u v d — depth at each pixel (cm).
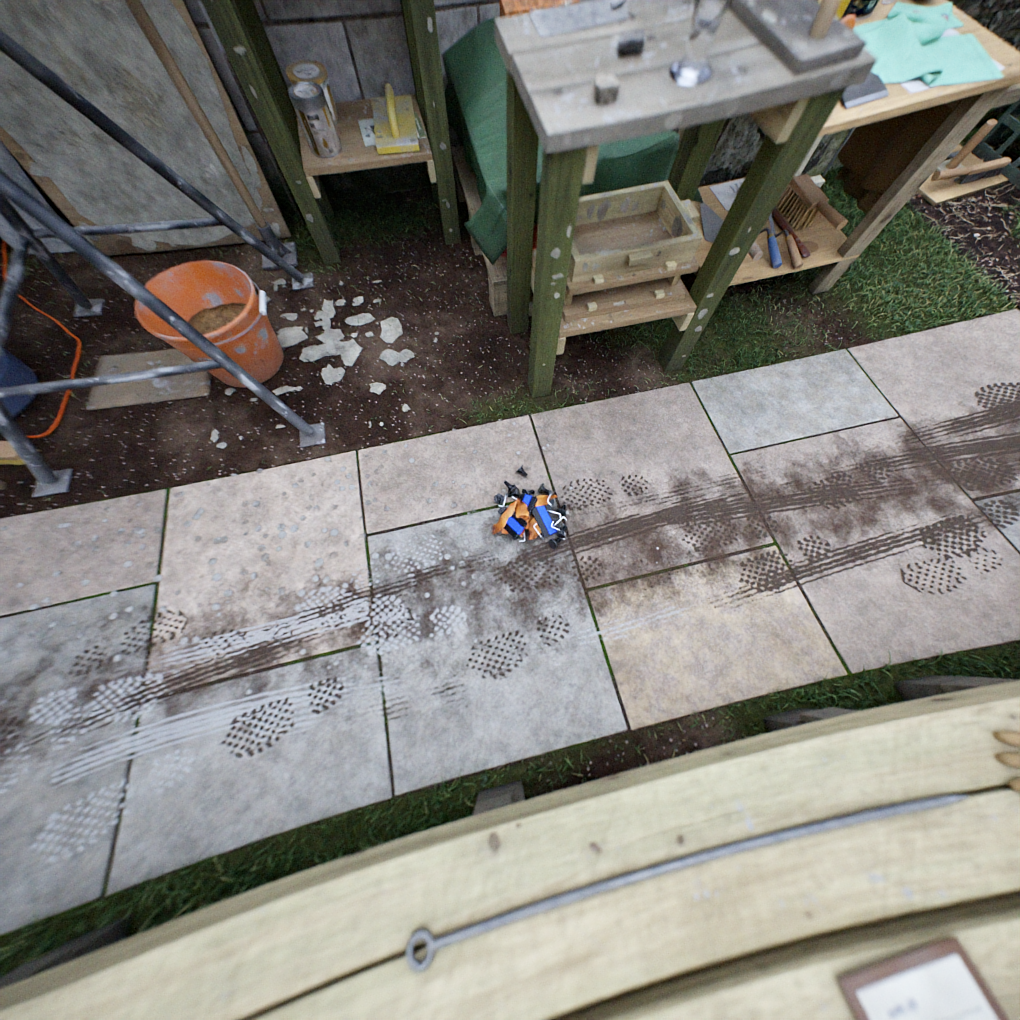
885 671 98.5
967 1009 57.5
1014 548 111.5
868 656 100.6
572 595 107.2
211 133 126.3
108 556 112.9
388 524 115.7
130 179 146.0
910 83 101.6
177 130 139.8
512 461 123.3
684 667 99.9
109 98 133.5
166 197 150.4
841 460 122.1
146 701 98.3
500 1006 58.1
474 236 124.3
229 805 90.1
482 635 103.4
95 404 132.7
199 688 99.2
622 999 60.1
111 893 85.6
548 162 73.7
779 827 65.2
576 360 139.2
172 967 60.5
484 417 130.0
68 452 126.2
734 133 153.3
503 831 65.0
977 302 144.1
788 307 147.6
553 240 84.6
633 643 102.2
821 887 62.7
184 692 98.9
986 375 133.4
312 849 86.9
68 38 125.5
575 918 61.1
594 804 66.3
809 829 64.4
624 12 80.9
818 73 71.3
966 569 108.9
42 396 134.3
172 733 95.6
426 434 127.6
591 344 141.8
